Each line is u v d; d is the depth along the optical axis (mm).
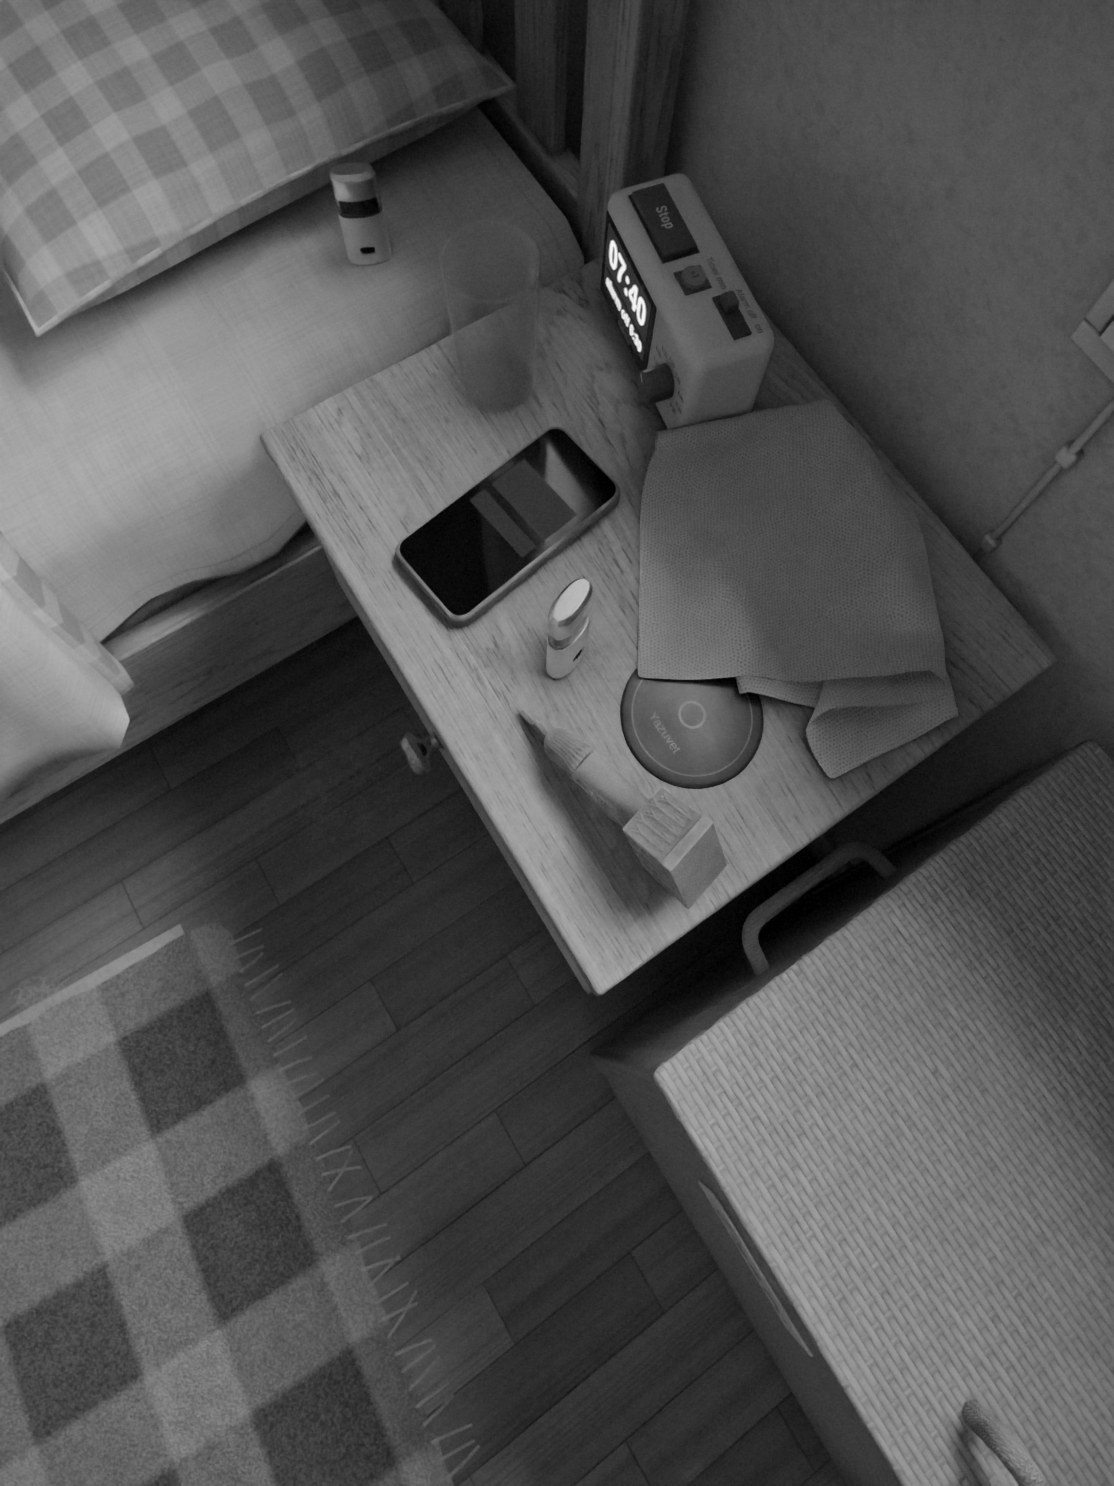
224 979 999
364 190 611
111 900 1028
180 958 1004
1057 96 394
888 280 531
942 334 516
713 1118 435
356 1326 897
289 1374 882
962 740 701
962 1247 420
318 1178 939
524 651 529
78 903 1026
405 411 580
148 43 587
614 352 600
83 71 577
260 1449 862
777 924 899
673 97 582
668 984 1017
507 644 530
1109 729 558
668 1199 947
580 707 519
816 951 462
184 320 647
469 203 691
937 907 471
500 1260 924
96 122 575
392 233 679
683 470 556
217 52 593
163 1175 935
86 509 606
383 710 1112
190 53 590
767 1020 450
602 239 677
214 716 1102
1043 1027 453
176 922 1022
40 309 575
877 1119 437
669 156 652
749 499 560
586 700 520
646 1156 960
